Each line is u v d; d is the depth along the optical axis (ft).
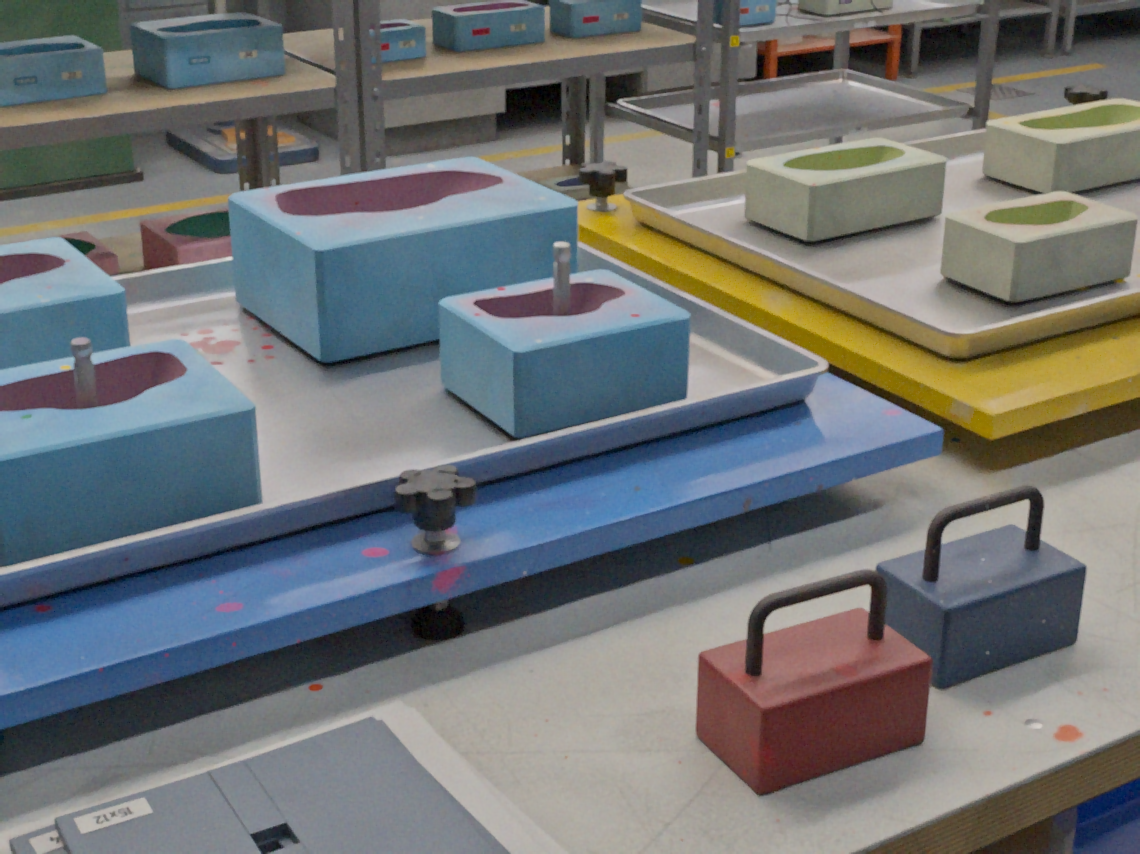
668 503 3.075
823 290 4.016
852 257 4.377
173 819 2.357
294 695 2.792
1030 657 2.898
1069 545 3.287
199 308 4.003
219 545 2.870
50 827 2.372
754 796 2.544
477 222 3.738
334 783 2.436
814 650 2.629
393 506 3.043
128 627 2.666
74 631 2.654
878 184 4.518
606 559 3.228
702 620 3.020
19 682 2.518
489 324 3.341
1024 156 4.922
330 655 2.906
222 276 4.091
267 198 3.883
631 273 4.026
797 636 2.667
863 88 12.062
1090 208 4.201
